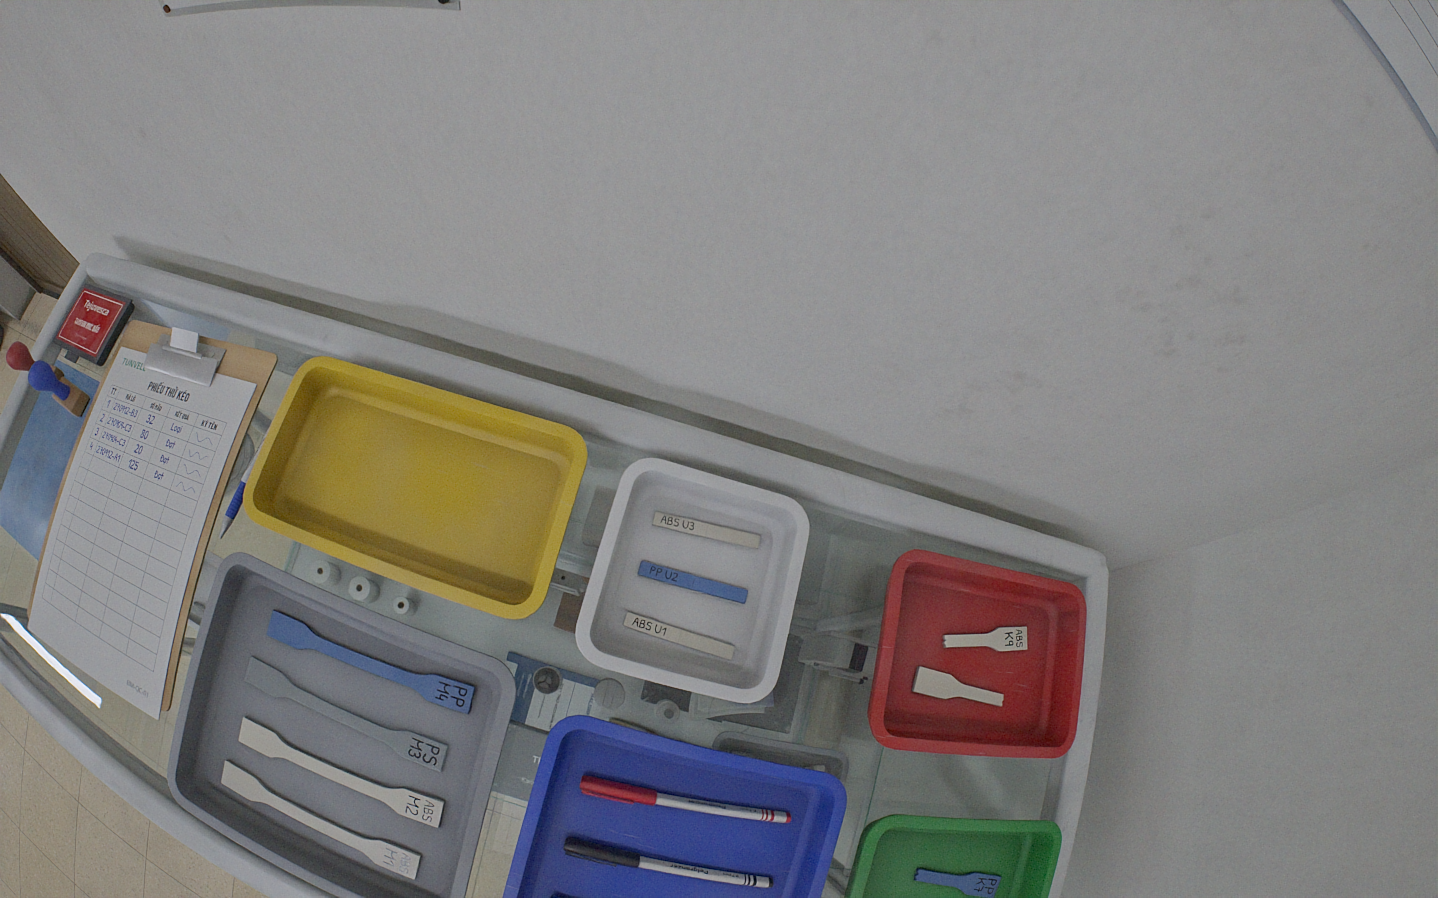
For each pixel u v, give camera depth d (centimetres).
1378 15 6.9
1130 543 53.3
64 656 27.6
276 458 36.7
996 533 47.0
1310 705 29.0
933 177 22.9
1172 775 41.3
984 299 29.0
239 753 30.2
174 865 79.2
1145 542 52.0
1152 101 15.5
